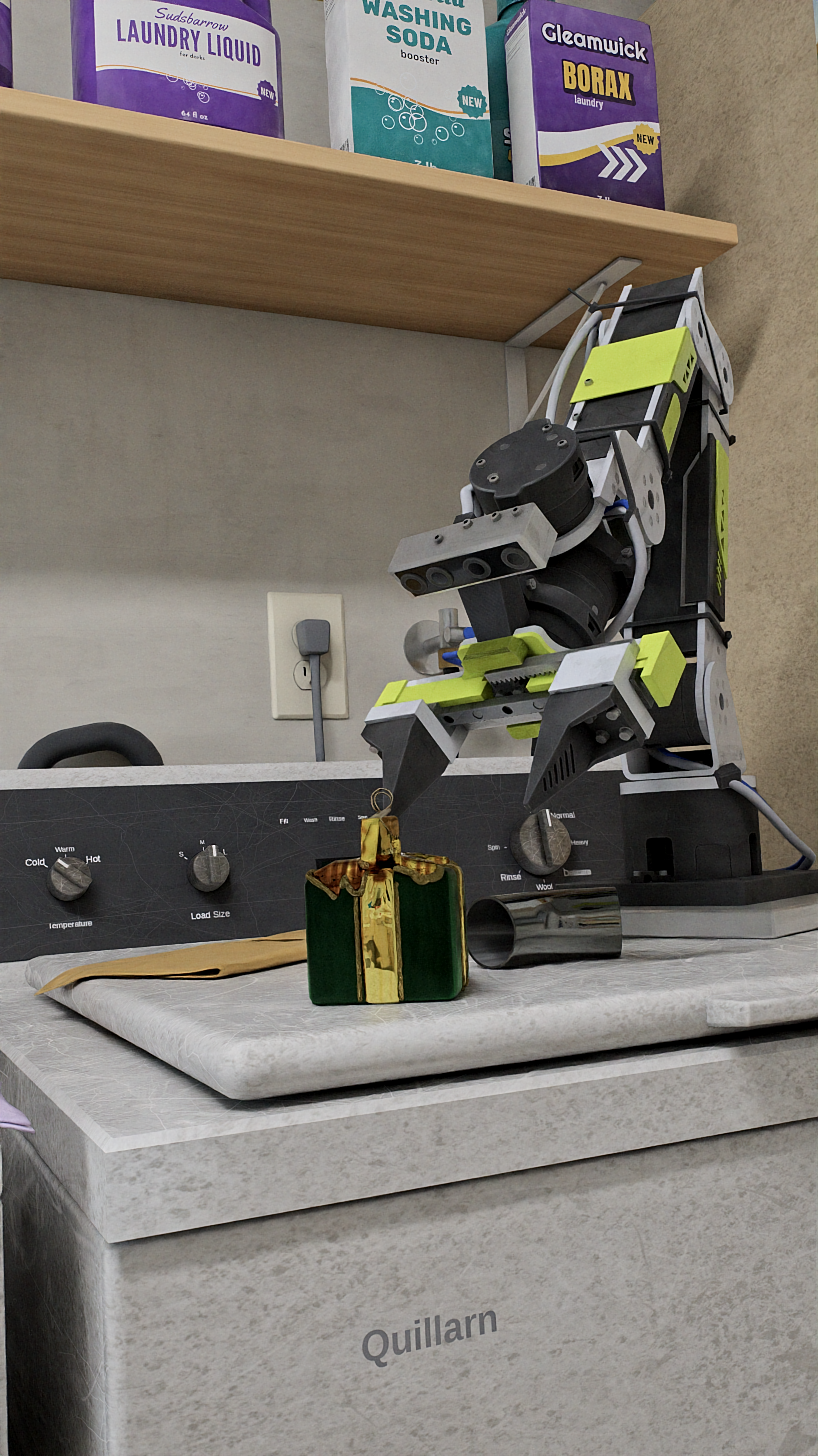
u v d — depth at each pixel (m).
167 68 0.995
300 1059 0.486
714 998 0.562
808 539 1.209
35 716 1.155
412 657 1.313
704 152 1.342
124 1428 0.443
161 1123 0.469
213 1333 0.458
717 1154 0.555
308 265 1.183
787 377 1.232
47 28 1.220
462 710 0.708
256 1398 0.463
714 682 0.879
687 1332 0.540
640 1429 0.526
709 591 0.895
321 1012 0.549
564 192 1.110
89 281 1.193
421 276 1.219
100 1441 0.462
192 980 0.703
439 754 0.713
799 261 1.216
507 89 1.187
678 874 0.872
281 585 1.264
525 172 1.156
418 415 1.346
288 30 1.326
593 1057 0.556
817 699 1.200
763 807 0.872
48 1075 0.581
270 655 1.251
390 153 1.067
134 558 1.206
